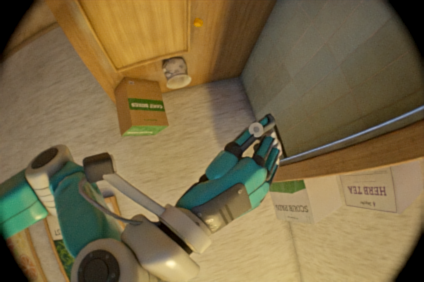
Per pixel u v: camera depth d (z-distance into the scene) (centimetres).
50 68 87.5
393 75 23.8
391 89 25.3
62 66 88.7
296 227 79.3
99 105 87.1
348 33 30.7
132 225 11.9
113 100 81.0
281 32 53.7
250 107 95.7
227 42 66.8
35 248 65.8
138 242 10.8
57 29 93.7
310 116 54.4
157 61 66.1
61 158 20.2
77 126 83.5
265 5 50.2
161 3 40.4
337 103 42.1
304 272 76.2
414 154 9.4
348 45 32.2
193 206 13.1
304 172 26.9
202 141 89.5
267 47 64.7
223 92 95.6
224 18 53.5
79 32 38.5
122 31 45.1
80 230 12.2
